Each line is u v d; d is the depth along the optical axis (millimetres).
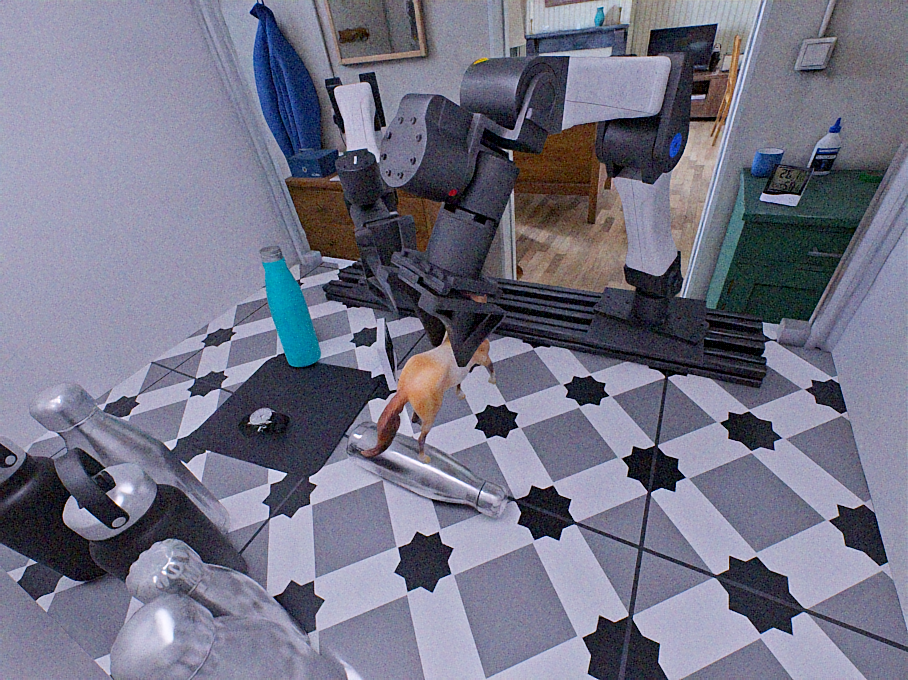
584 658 437
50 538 494
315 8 1914
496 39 1686
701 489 566
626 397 709
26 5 678
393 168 312
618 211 3380
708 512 541
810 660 414
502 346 855
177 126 912
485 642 458
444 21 1709
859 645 419
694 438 630
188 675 233
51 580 573
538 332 830
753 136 1478
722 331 752
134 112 837
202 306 1042
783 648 424
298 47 2082
